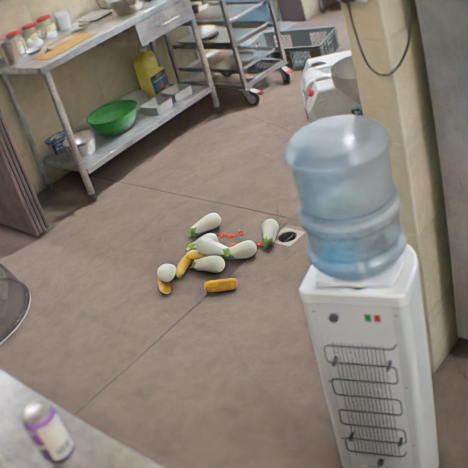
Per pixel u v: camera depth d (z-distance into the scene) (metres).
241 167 4.006
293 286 3.004
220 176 3.980
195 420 2.506
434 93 1.865
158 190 4.033
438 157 2.108
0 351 3.135
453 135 1.901
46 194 4.381
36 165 4.367
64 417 1.395
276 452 2.294
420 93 1.958
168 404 2.606
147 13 4.068
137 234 3.684
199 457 2.356
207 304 3.050
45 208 4.220
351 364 1.734
